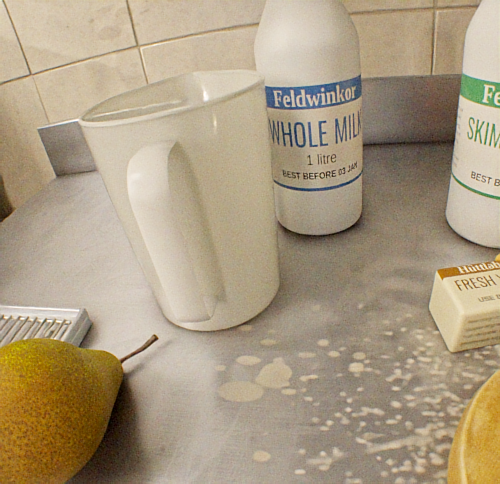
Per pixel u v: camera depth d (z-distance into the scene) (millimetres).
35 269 346
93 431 152
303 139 269
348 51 238
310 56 233
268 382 207
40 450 129
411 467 152
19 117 550
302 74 241
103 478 167
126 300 287
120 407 204
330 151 273
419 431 166
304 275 281
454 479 127
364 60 438
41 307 266
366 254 290
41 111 539
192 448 178
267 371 213
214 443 179
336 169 282
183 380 216
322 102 251
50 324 251
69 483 166
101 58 480
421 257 276
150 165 144
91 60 483
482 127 229
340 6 232
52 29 460
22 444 126
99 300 291
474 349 198
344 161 281
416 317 228
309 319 243
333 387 197
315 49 230
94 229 397
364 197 366
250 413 191
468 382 182
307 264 291
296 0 224
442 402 176
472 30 213
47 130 534
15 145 583
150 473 168
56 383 144
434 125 450
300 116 259
